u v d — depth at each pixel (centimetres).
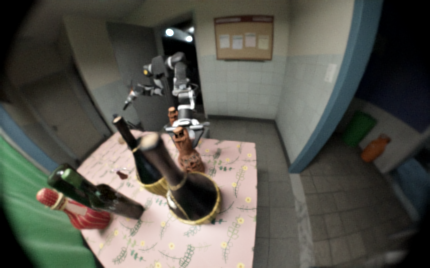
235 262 15.7
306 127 79.7
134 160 21.3
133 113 203.2
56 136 78.2
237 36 109.5
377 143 58.2
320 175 89.4
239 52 125.1
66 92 91.2
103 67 108.0
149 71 58.4
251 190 34.1
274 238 54.0
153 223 24.5
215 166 44.6
